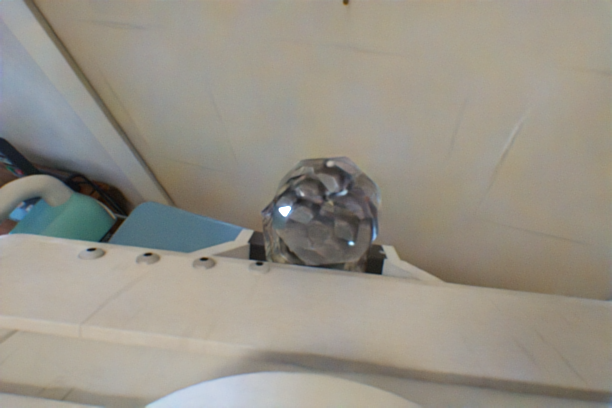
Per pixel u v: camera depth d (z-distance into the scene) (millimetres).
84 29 420
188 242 526
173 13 352
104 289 76
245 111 428
